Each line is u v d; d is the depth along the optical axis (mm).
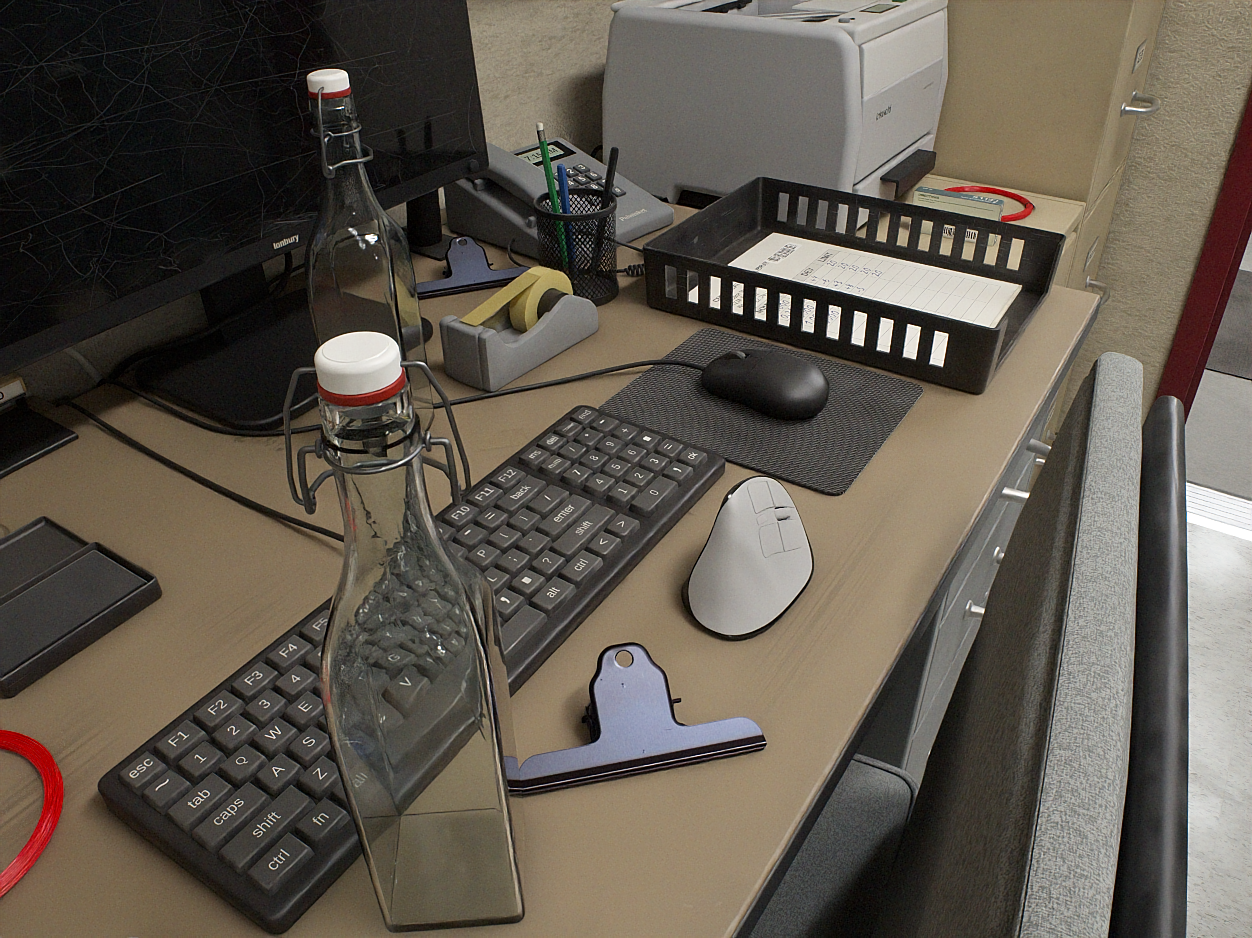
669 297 946
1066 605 383
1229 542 1809
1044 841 291
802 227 1104
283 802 465
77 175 652
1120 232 1698
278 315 942
